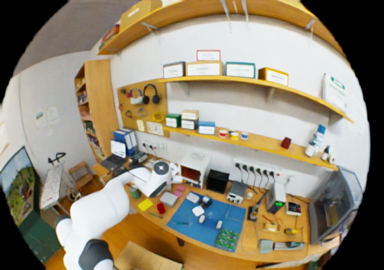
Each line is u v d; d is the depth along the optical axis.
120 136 1.233
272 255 0.303
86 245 0.110
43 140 0.878
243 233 0.507
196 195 0.828
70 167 1.446
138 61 0.851
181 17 0.445
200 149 0.976
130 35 0.608
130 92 0.988
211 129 0.655
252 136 0.639
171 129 0.772
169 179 0.548
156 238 1.058
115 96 1.255
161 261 0.482
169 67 0.603
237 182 0.802
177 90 0.826
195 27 0.500
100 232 0.170
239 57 0.504
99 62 0.897
